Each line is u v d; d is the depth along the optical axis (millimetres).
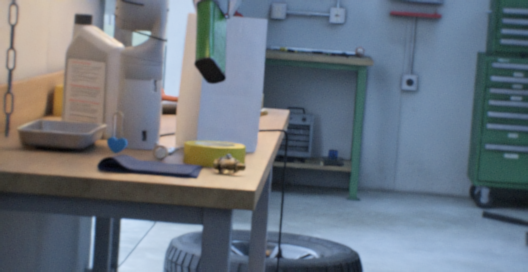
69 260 4251
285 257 5924
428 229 8218
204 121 2993
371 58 9421
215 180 2539
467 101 9712
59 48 3848
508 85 9142
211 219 2497
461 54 9686
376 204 9115
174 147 3041
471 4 9653
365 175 9794
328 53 9397
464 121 9725
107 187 2462
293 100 9774
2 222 3313
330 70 9743
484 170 9198
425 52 9698
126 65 2946
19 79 3381
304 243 5940
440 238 7920
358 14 9699
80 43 3112
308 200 9074
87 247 4566
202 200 2455
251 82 3044
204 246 2502
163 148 2778
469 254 7459
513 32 9151
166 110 3843
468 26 9667
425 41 9691
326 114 9771
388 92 9735
